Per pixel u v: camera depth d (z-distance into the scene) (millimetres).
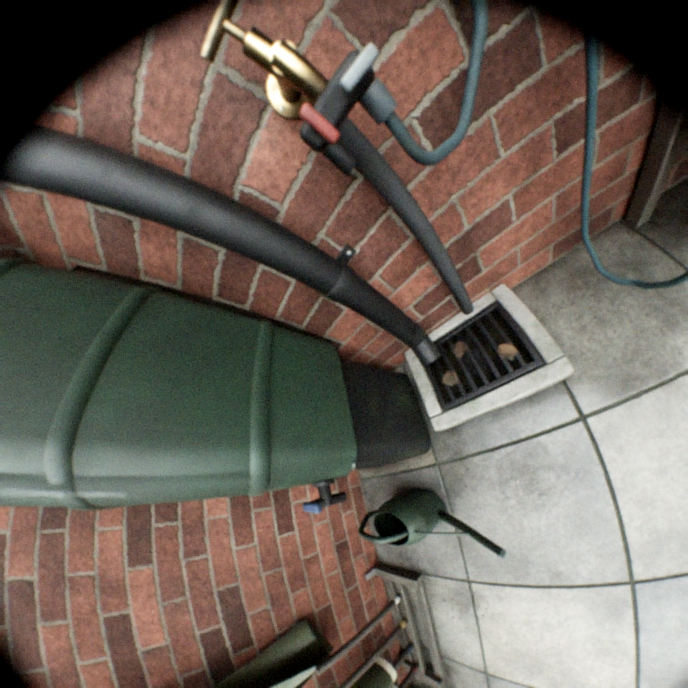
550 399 328
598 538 194
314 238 234
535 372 321
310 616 397
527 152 100
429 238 236
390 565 631
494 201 187
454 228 243
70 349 71
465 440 493
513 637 242
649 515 127
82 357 81
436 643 378
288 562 460
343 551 606
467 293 380
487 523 402
